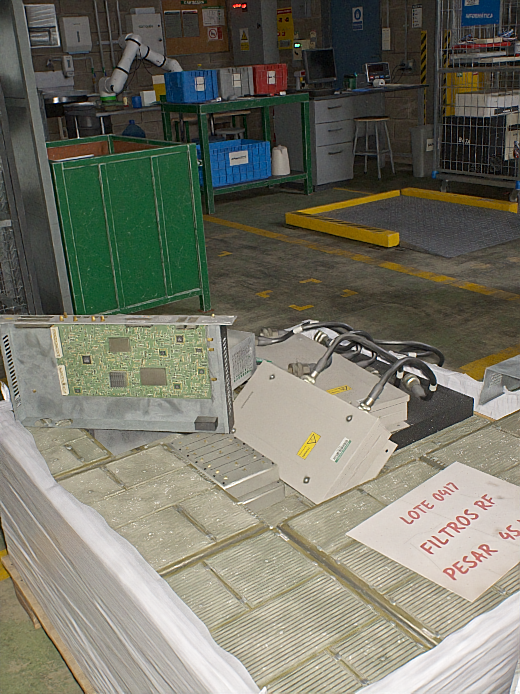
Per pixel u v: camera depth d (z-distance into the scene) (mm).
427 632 931
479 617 921
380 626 942
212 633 949
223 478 1297
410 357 1404
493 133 5405
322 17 7930
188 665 896
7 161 3032
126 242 3296
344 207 5476
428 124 6870
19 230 3123
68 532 1200
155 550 1117
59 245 3031
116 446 1532
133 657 1082
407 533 1113
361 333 1692
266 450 1399
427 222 4870
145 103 6671
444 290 3695
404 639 919
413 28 6991
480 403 1468
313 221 4989
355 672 877
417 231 4661
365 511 1174
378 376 1653
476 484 1222
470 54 5362
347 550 1087
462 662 884
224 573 1057
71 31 8054
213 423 1446
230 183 5898
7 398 1628
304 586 1020
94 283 3261
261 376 1524
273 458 1377
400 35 7140
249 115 9465
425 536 1103
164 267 3426
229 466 1333
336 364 1652
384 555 1071
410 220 4953
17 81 2952
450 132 5634
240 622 965
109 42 8414
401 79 7271
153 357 1447
